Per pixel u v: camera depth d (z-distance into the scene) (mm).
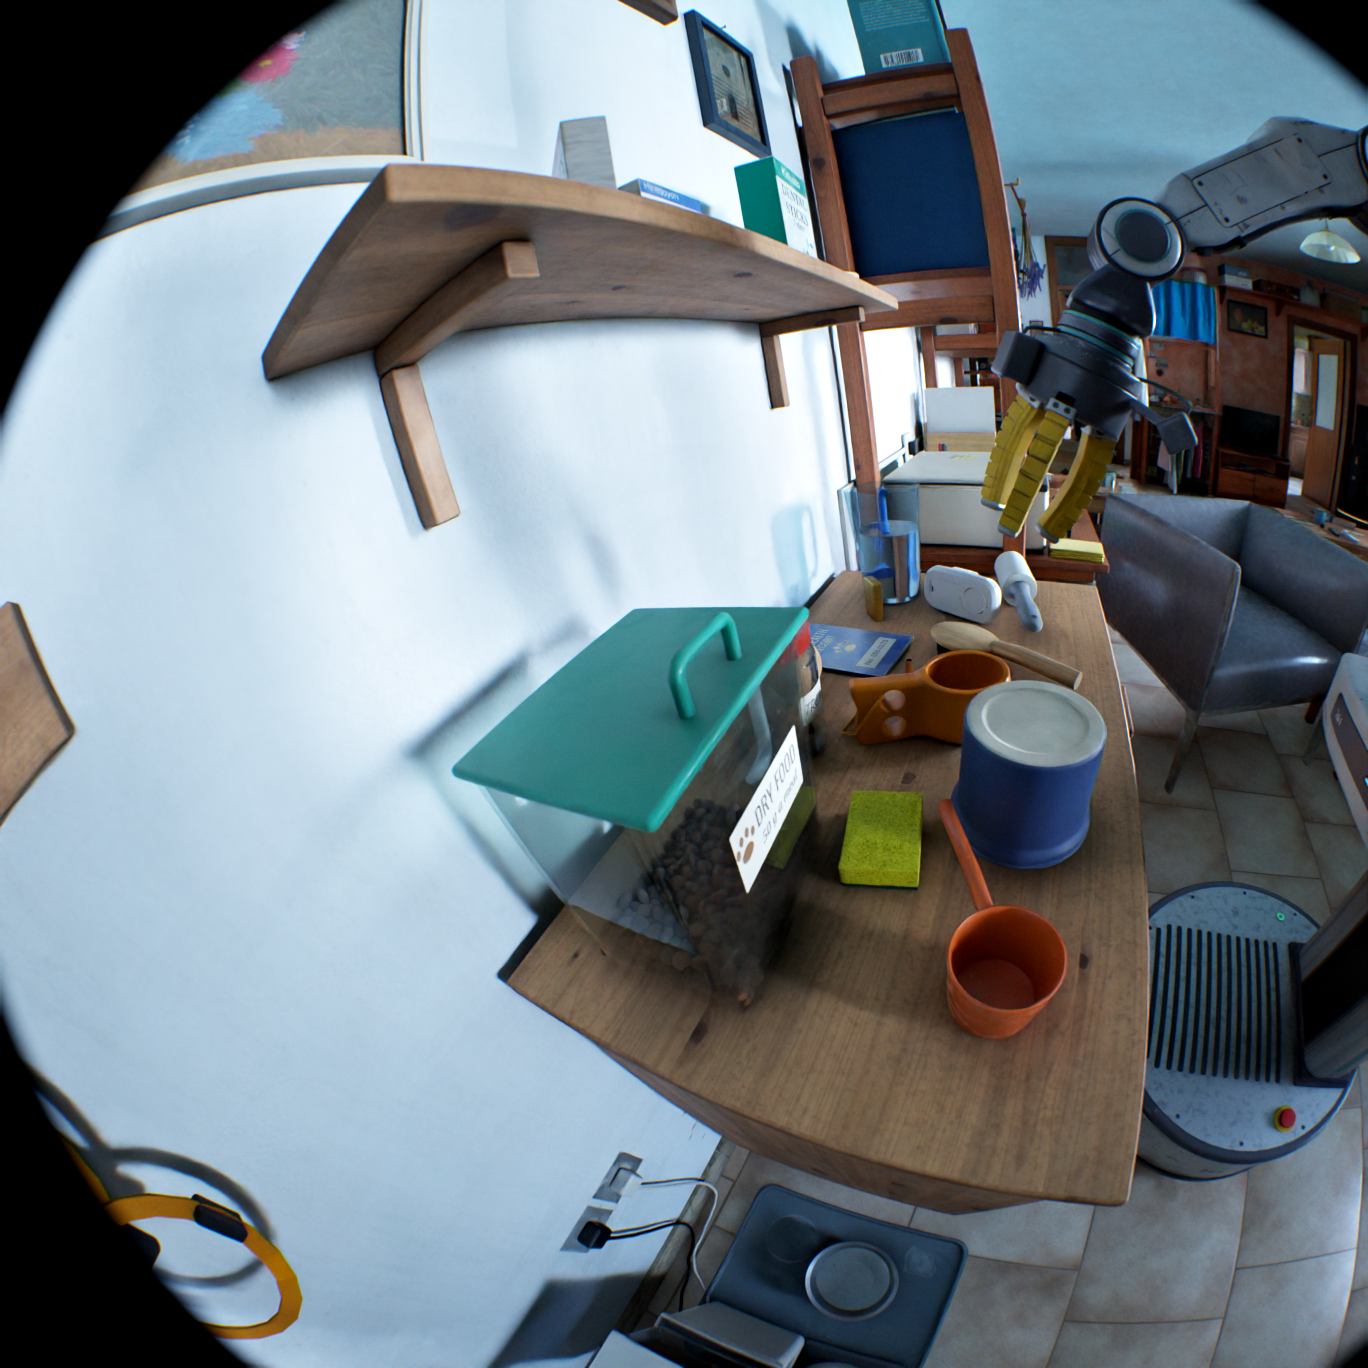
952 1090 240
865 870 358
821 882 381
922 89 418
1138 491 1976
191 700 140
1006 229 546
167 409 92
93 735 86
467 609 301
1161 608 1236
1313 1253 263
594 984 327
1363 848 922
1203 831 1170
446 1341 183
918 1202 543
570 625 391
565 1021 305
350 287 109
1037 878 348
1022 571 679
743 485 600
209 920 143
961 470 970
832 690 592
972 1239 572
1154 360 3842
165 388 86
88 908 74
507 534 320
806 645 444
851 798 416
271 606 178
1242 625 1118
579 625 400
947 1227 601
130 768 107
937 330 1582
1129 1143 185
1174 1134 475
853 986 307
